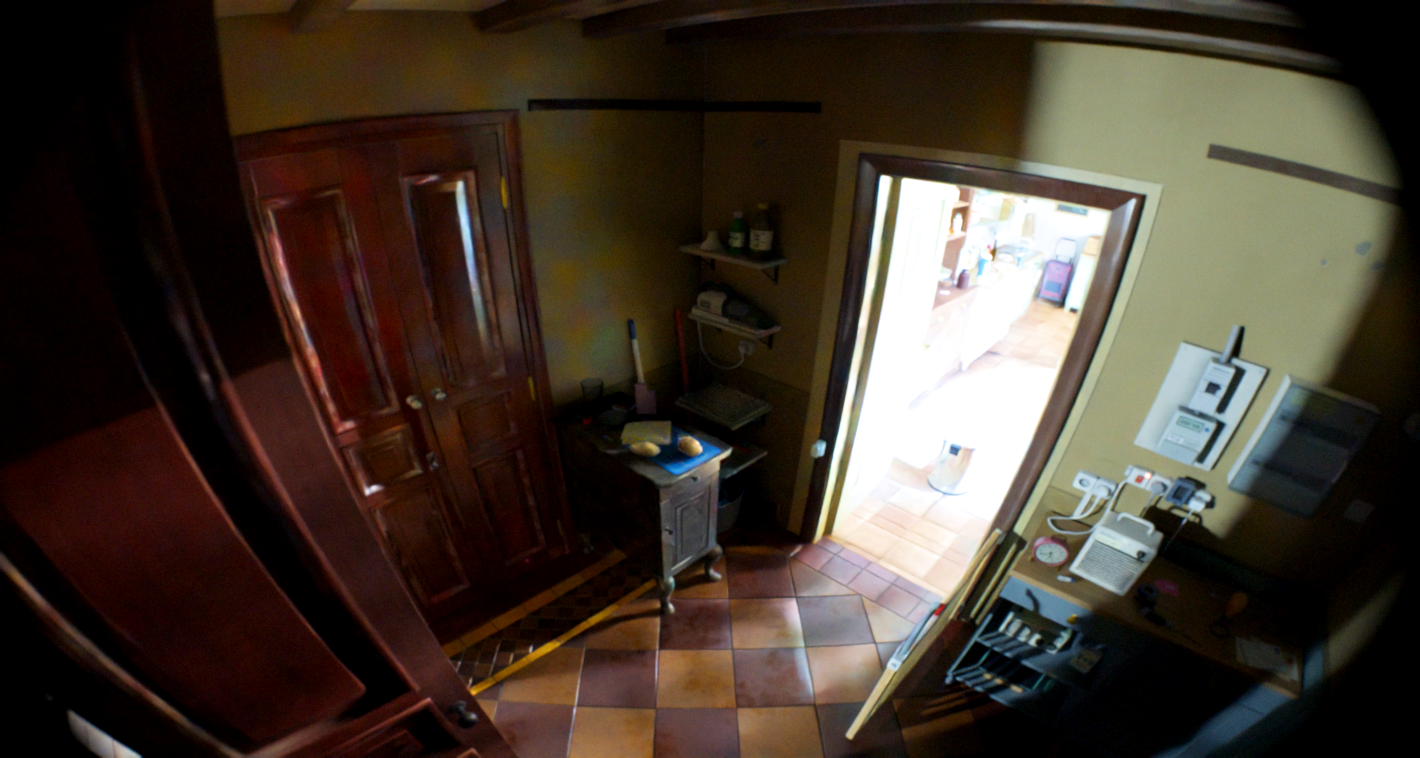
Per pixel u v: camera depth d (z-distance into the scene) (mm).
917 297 2433
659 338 2509
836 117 1764
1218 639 1165
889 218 1907
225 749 599
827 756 1681
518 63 1520
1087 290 1441
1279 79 853
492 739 1070
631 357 2433
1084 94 1215
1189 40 841
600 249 2073
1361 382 955
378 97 1290
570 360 2195
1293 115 868
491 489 2176
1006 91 1356
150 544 470
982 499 3036
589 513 2406
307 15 908
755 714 1858
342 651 720
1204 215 1132
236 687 591
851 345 2110
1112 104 1177
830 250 2014
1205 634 1191
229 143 404
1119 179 1253
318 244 1360
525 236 1805
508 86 1537
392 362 1666
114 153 340
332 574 655
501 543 2339
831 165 1861
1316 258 960
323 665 694
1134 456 1504
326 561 645
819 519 2642
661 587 2193
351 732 770
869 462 2822
